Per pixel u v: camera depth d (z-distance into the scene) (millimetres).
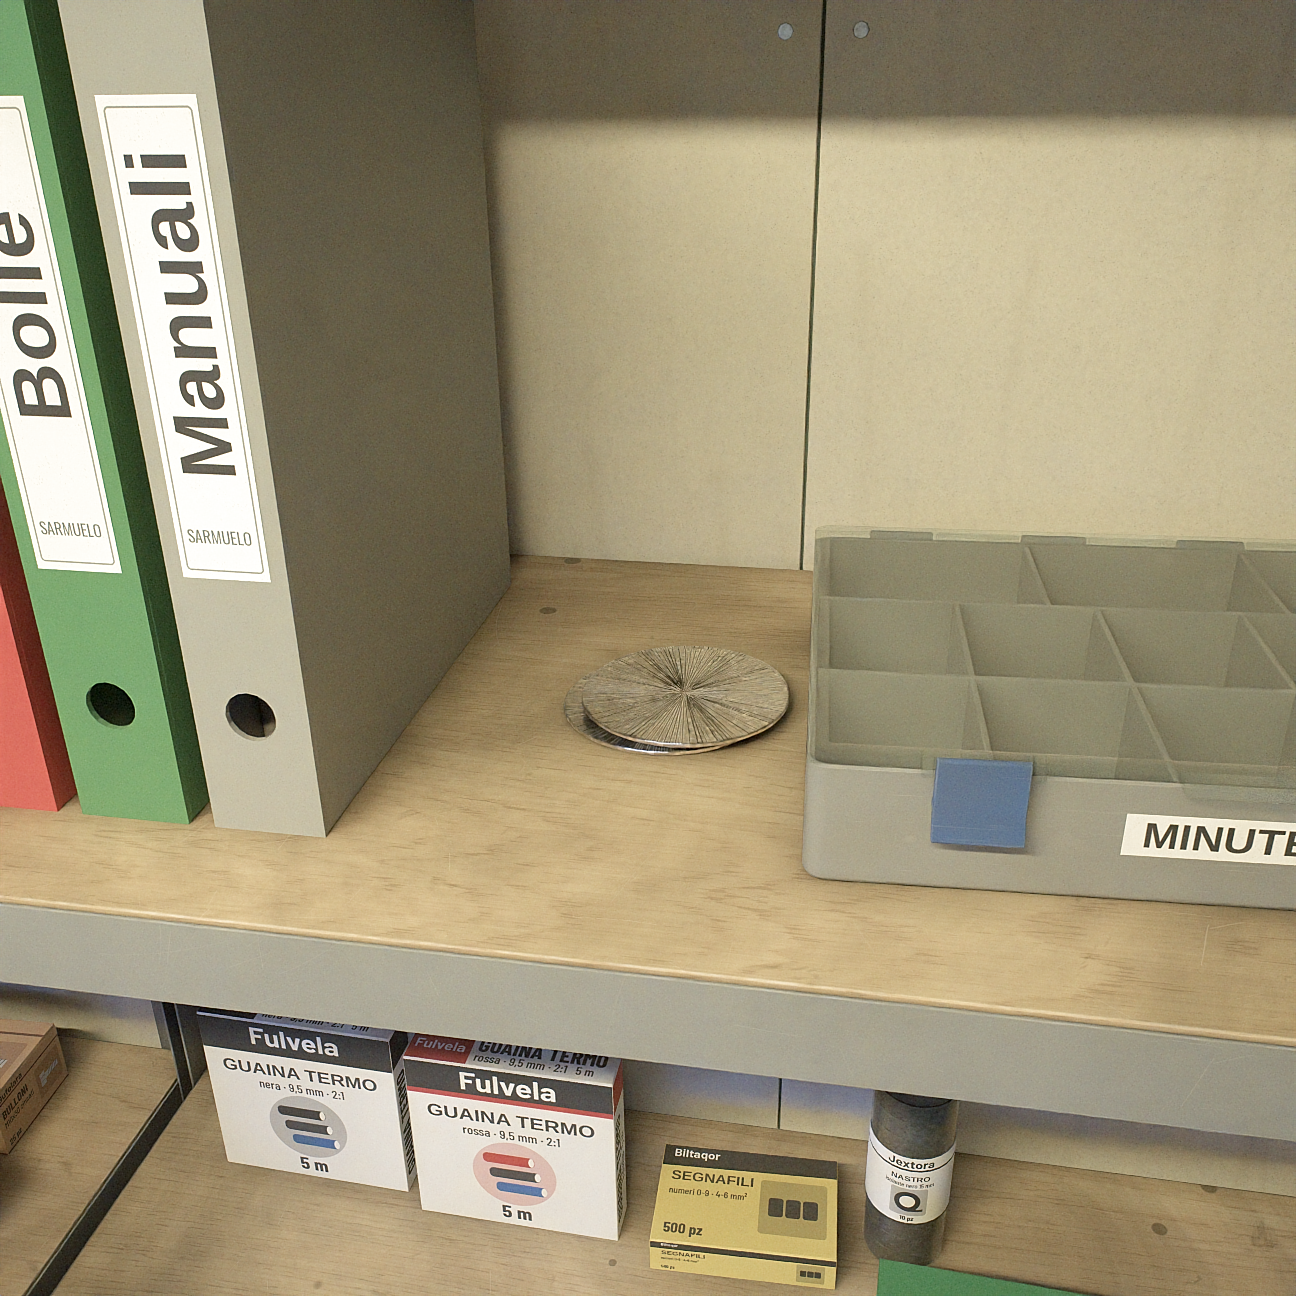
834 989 439
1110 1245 893
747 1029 450
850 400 750
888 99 678
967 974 444
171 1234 913
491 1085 861
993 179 685
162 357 448
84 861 514
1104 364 715
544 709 628
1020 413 735
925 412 745
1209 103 652
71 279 442
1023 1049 432
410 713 617
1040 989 436
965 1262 882
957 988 437
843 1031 442
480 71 710
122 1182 979
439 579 645
